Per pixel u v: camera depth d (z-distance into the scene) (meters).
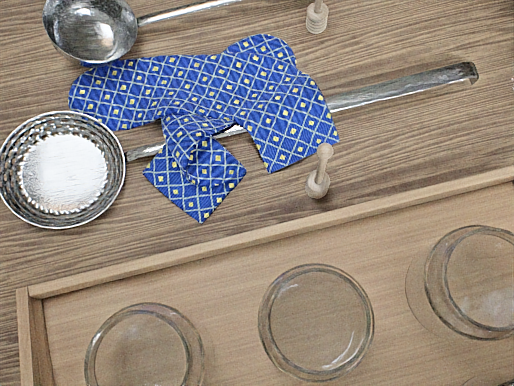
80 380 0.482
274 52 0.561
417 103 0.550
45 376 0.468
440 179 0.530
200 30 0.573
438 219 0.513
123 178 0.523
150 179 0.527
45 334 0.489
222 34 0.572
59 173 0.531
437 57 0.562
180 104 0.532
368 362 0.482
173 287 0.501
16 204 0.509
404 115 0.547
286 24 0.574
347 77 0.558
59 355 0.487
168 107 0.530
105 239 0.520
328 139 0.534
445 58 0.562
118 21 0.570
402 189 0.528
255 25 0.574
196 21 0.576
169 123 0.521
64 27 0.556
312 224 0.488
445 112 0.547
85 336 0.491
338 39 0.568
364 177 0.532
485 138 0.540
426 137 0.541
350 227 0.512
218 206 0.527
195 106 0.533
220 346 0.487
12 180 0.518
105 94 0.553
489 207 0.515
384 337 0.487
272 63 0.555
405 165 0.534
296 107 0.526
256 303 0.496
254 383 0.479
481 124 0.544
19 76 0.563
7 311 0.505
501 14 0.573
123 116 0.547
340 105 0.530
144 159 0.539
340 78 0.558
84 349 0.488
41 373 0.462
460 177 0.531
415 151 0.538
